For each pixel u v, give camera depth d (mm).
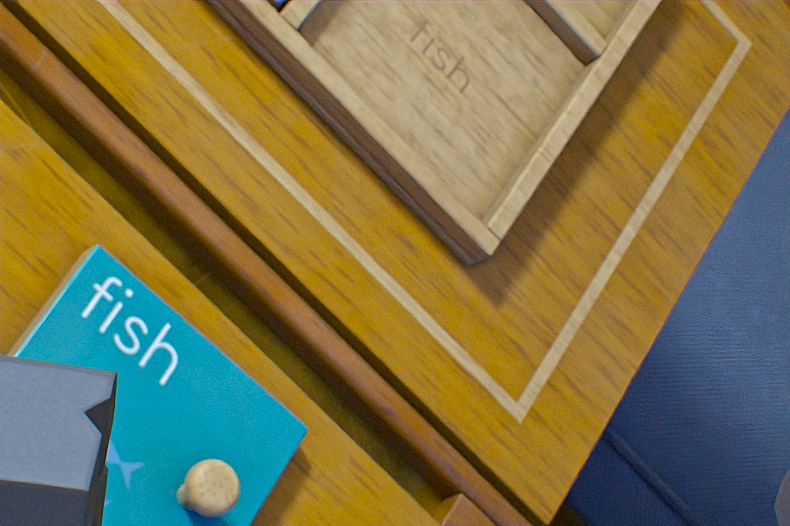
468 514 687
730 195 802
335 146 699
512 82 745
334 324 684
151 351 624
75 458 135
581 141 765
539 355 724
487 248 704
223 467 605
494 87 740
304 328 671
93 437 138
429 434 687
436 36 731
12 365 143
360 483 667
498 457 701
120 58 660
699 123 803
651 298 763
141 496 608
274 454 638
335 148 699
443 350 701
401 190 704
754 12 840
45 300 621
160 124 661
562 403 724
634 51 794
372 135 690
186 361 630
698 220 788
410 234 707
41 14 648
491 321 716
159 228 664
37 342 603
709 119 807
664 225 777
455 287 711
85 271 619
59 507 133
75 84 648
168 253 664
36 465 134
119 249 640
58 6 652
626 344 749
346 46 706
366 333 684
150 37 668
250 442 635
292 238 678
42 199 630
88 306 616
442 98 724
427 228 712
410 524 673
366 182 702
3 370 143
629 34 772
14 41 640
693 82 808
